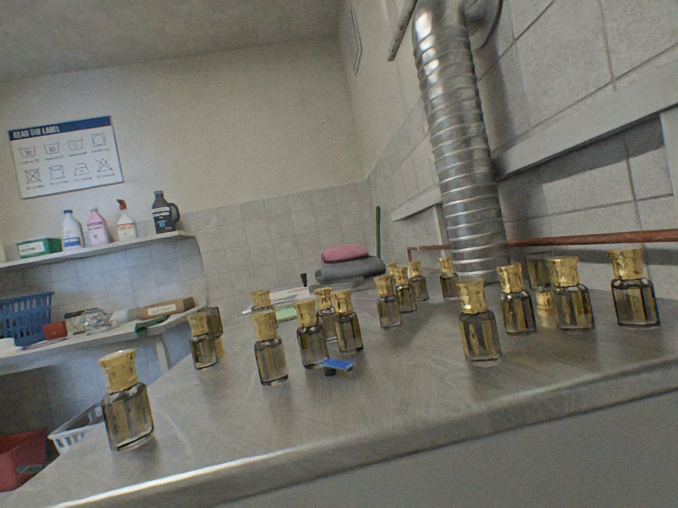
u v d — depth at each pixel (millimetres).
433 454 197
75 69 1975
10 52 1747
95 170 1995
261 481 188
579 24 428
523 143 524
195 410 274
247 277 2069
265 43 2076
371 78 1513
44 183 1970
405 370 274
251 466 188
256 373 338
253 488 187
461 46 565
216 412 262
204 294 2046
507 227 673
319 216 2110
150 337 1465
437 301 516
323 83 2123
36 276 1962
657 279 393
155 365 2018
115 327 1653
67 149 1982
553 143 463
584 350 247
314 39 2119
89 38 1760
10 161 1959
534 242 549
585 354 240
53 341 1617
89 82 2000
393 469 194
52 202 1978
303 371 318
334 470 192
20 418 1951
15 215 1960
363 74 1649
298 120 2108
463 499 198
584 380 208
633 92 344
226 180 2068
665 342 236
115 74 2013
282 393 275
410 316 454
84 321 1528
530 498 201
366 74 1590
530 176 575
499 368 244
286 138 2101
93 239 1864
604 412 206
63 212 1983
